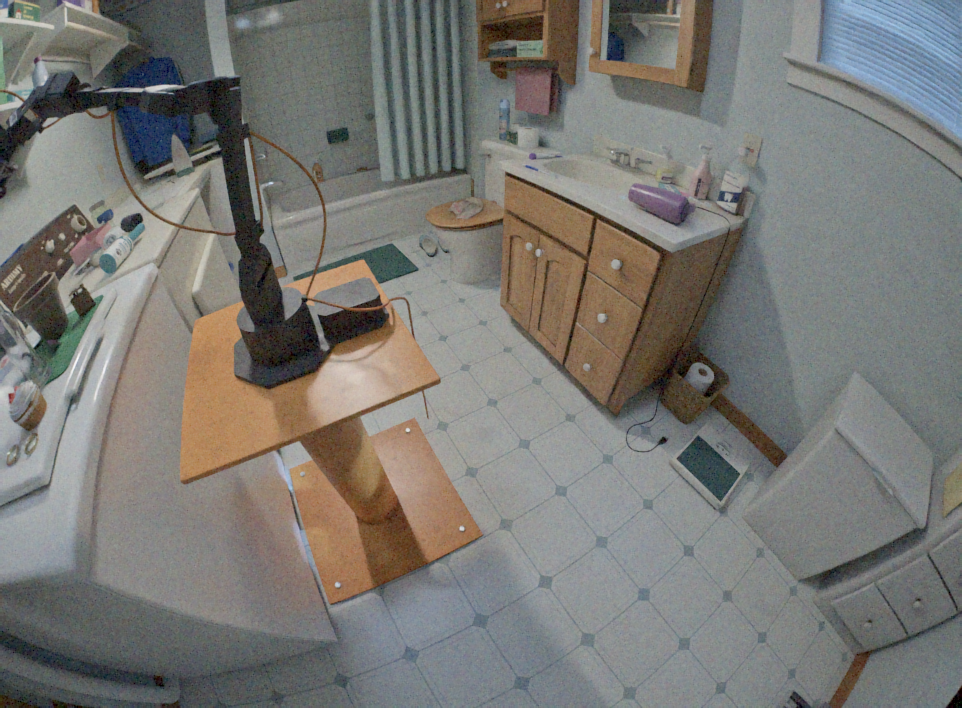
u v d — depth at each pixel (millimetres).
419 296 1991
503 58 1434
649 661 668
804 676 433
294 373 519
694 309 1127
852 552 507
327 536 999
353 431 735
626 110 1205
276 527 787
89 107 211
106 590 180
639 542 963
